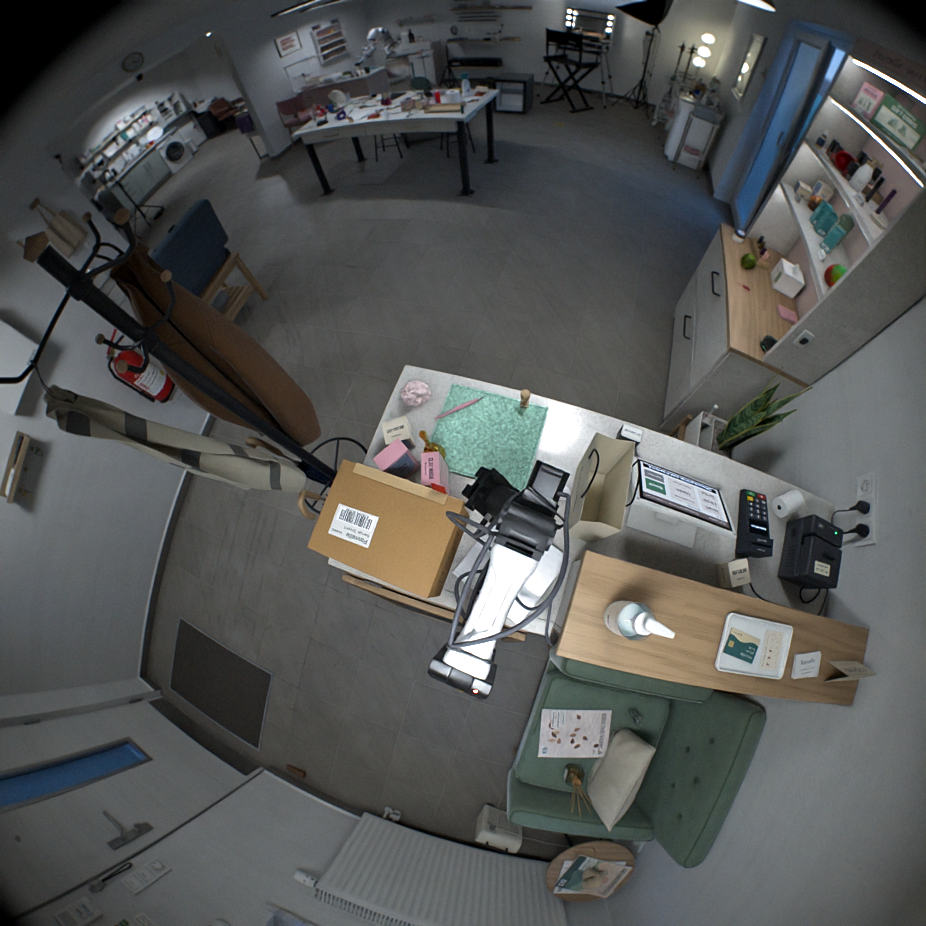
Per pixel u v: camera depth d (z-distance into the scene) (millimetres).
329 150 2690
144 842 583
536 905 981
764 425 1060
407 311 2076
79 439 1003
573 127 2681
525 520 486
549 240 2201
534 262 2151
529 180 2387
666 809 1000
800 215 820
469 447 908
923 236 327
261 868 820
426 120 1629
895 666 498
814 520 742
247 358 704
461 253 2178
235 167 2841
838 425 914
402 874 1019
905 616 516
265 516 1828
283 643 1692
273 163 2732
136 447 491
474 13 1867
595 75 2712
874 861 263
